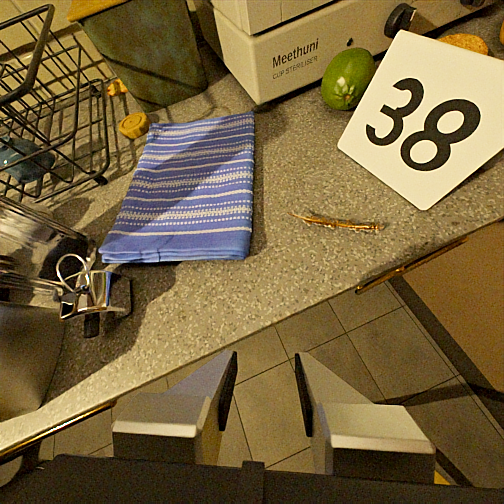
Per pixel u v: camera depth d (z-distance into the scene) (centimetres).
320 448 5.2
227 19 26.4
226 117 29.2
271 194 23.6
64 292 16.8
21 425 17.5
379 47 28.6
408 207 20.0
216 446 6.7
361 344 89.6
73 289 16.8
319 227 20.7
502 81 13.4
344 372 86.3
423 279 76.6
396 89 18.2
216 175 24.8
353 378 84.9
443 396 77.8
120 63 29.1
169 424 5.1
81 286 16.4
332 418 5.2
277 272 19.4
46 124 41.2
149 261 20.4
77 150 35.0
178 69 31.9
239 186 23.0
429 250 18.0
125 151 32.4
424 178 18.5
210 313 18.8
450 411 75.7
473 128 15.1
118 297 18.7
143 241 21.6
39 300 22.8
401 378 82.2
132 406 5.7
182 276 21.0
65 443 92.9
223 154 26.2
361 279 17.8
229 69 34.4
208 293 19.7
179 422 5.2
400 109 18.4
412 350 85.5
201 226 21.8
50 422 17.2
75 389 18.0
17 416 16.5
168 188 25.4
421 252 17.9
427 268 72.5
